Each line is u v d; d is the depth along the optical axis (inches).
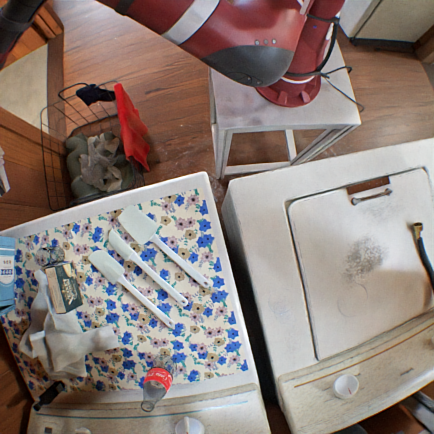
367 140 63.08
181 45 14.86
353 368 23.70
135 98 63.54
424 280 26.02
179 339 26.04
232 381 25.92
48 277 22.81
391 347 24.00
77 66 64.01
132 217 25.89
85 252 26.32
